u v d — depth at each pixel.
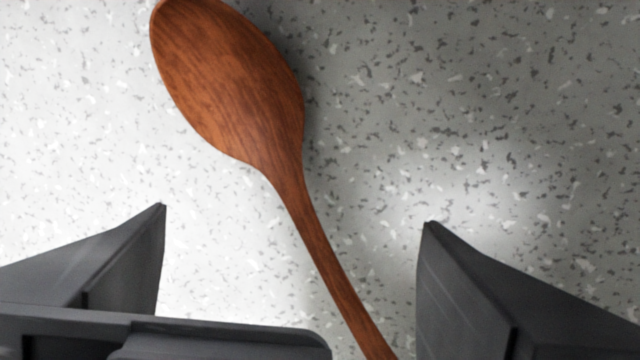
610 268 0.256
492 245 0.267
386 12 0.241
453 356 0.157
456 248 0.167
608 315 0.132
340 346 0.311
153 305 0.194
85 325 0.124
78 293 0.136
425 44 0.242
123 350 0.114
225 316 0.324
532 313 0.132
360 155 0.268
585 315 0.132
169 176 0.300
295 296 0.307
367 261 0.287
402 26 0.241
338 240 0.287
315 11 0.249
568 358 0.120
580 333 0.124
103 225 0.323
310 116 0.267
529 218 0.257
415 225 0.273
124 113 0.293
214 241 0.307
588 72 0.229
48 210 0.330
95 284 0.142
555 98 0.236
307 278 0.300
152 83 0.282
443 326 0.166
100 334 0.124
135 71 0.282
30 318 0.125
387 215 0.275
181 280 0.323
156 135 0.293
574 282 0.263
